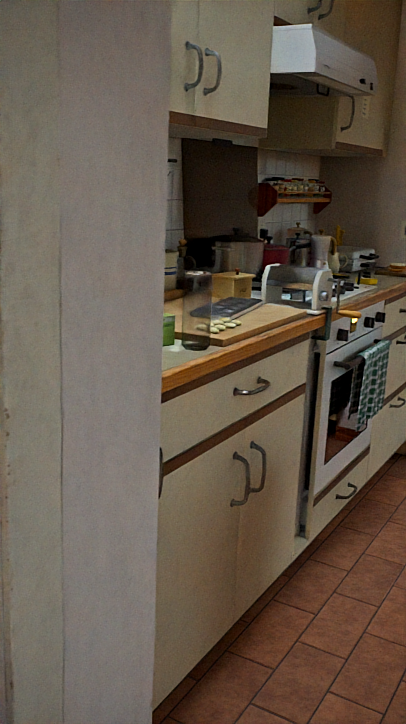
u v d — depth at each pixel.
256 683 1.869
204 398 1.588
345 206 3.416
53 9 0.566
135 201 0.718
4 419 0.594
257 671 1.915
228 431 1.716
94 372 0.704
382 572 2.430
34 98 0.563
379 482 3.165
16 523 0.624
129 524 0.804
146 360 0.781
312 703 1.805
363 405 2.457
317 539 2.641
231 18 1.907
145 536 0.839
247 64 2.021
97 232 0.674
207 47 1.829
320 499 2.414
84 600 0.752
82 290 0.668
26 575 0.647
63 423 0.675
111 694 0.829
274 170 3.019
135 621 0.850
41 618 0.676
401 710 1.794
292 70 2.117
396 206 3.295
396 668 1.950
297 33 2.088
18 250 0.574
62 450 0.680
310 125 2.733
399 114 3.211
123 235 0.709
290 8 2.196
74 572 0.728
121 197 0.697
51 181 0.594
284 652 1.996
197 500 1.637
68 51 0.603
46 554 0.667
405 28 3.129
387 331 2.813
